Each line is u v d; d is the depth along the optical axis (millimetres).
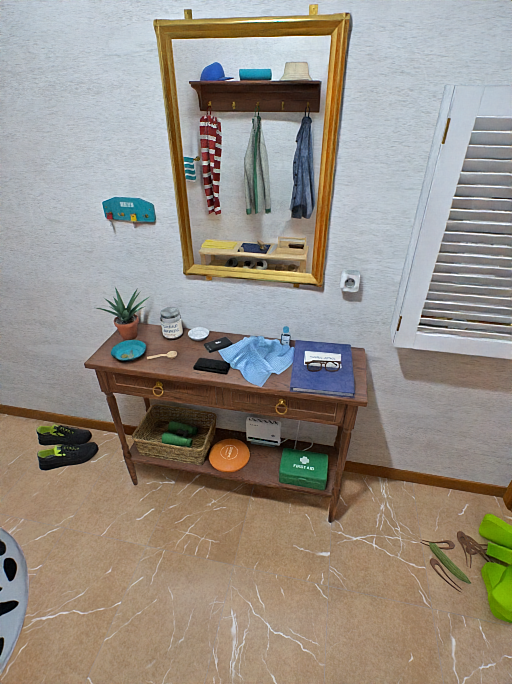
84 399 2126
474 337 1310
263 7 1039
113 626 1415
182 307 1644
